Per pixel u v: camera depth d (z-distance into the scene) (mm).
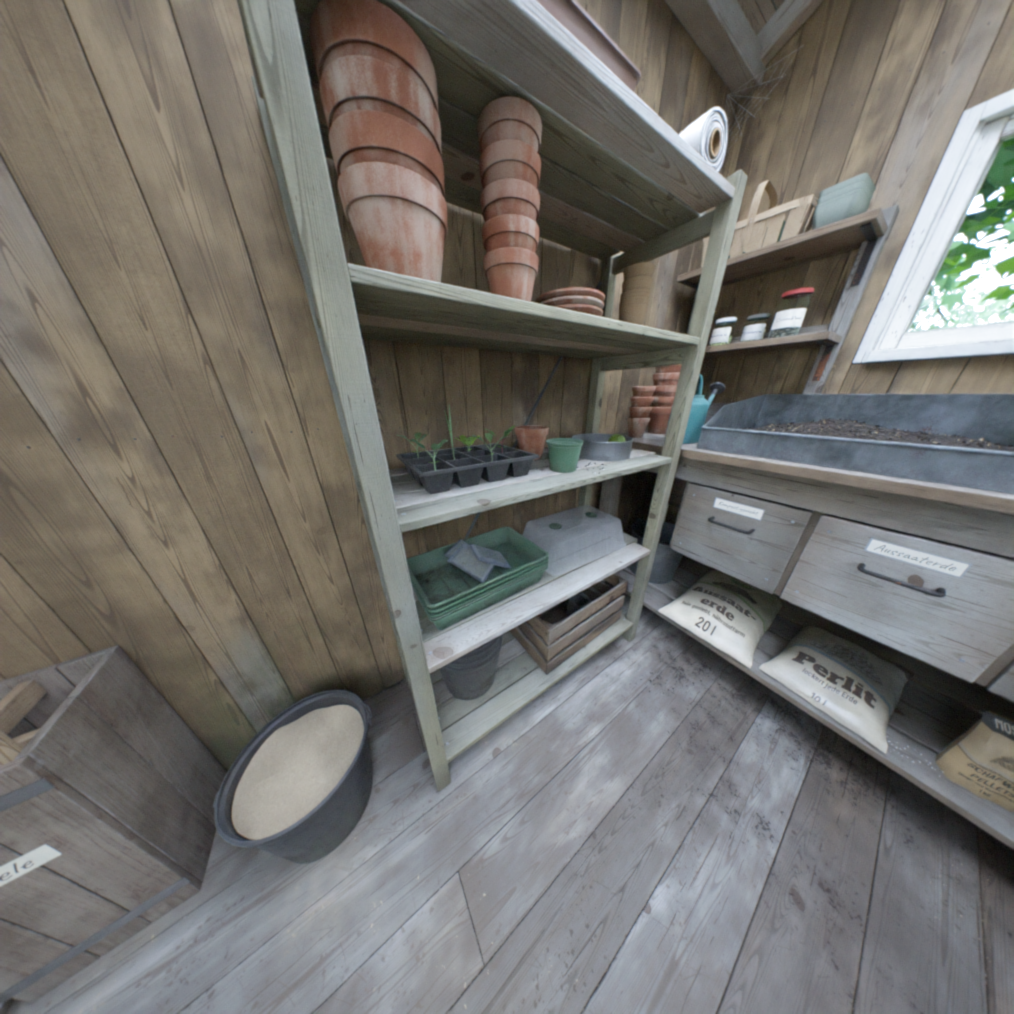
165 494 546
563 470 709
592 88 398
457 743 769
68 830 445
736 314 1172
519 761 823
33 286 403
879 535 626
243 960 537
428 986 512
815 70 878
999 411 718
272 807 580
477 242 704
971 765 629
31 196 382
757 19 895
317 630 807
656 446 983
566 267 864
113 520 520
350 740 692
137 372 480
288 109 248
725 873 629
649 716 935
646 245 804
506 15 320
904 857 649
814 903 592
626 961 533
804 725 907
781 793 754
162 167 429
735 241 969
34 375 427
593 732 892
